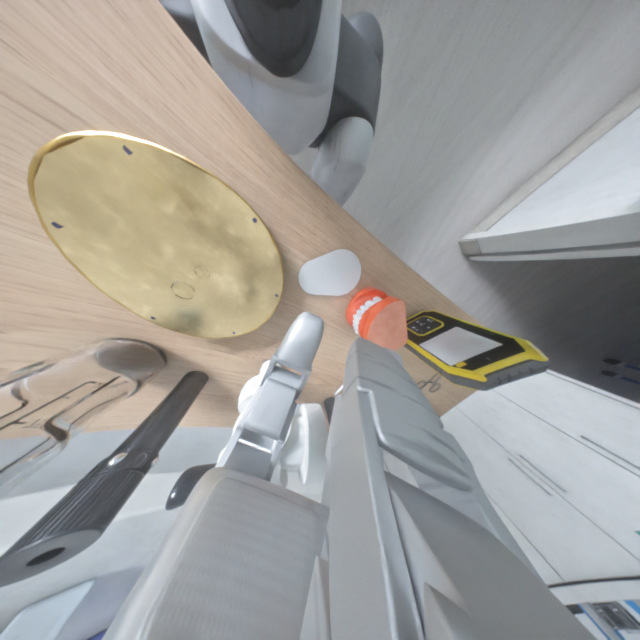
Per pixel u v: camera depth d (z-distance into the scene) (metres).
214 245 0.124
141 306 0.135
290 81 0.166
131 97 0.105
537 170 1.013
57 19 0.097
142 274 0.125
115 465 0.119
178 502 0.127
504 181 0.996
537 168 1.008
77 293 0.140
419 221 0.987
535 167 1.002
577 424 1.316
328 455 0.087
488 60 0.768
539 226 0.826
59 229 0.110
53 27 0.098
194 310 0.145
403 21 0.671
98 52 0.100
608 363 2.287
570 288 1.567
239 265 0.135
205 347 0.185
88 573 0.253
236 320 0.158
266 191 0.130
